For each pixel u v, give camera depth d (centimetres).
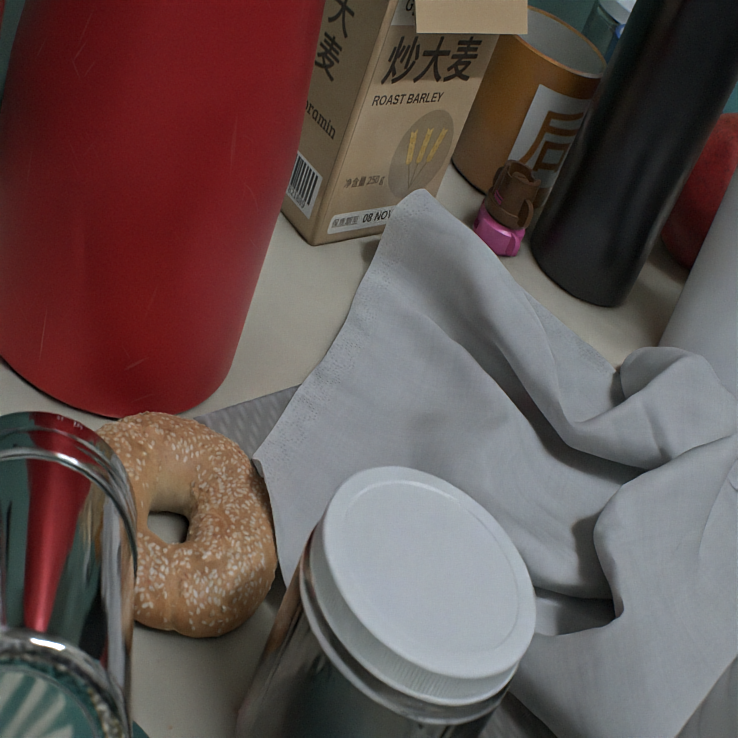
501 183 66.8
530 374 55.0
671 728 44.6
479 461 48.0
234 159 40.5
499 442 50.1
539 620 46.4
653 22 59.9
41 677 27.7
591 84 68.6
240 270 44.6
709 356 63.4
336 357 54.1
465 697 31.1
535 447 54.8
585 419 58.6
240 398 50.1
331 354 54.1
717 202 71.3
